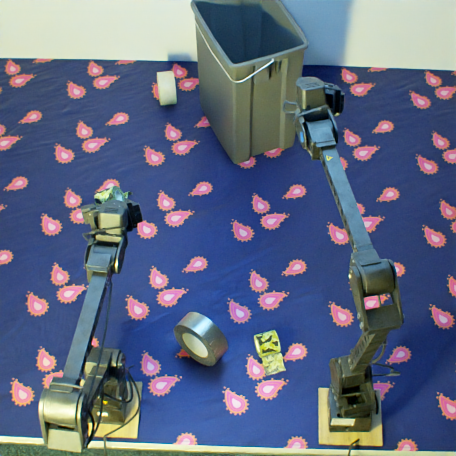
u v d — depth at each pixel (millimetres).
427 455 2514
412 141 3119
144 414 2554
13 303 2750
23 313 2731
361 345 2254
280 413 2560
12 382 2604
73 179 3016
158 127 3144
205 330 2553
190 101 3212
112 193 2507
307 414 2559
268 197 2981
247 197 2980
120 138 3115
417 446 2505
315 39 3235
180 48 3281
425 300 2768
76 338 2169
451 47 3238
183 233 2899
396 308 2116
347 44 3245
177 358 2654
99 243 2367
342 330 2709
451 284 2800
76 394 2050
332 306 2755
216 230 2906
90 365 2405
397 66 3308
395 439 2517
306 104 2370
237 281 2802
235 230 2907
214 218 2932
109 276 2310
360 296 2094
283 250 2866
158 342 2682
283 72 2833
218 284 2795
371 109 3198
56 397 2042
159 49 3286
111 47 3285
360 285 2094
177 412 2559
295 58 2811
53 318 2723
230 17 2984
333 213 2947
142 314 2734
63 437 2097
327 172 2304
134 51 3295
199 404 2573
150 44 3271
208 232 2902
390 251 2867
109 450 3267
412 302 2764
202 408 2566
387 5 3121
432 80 3281
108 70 3294
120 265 2352
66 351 2662
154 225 2915
